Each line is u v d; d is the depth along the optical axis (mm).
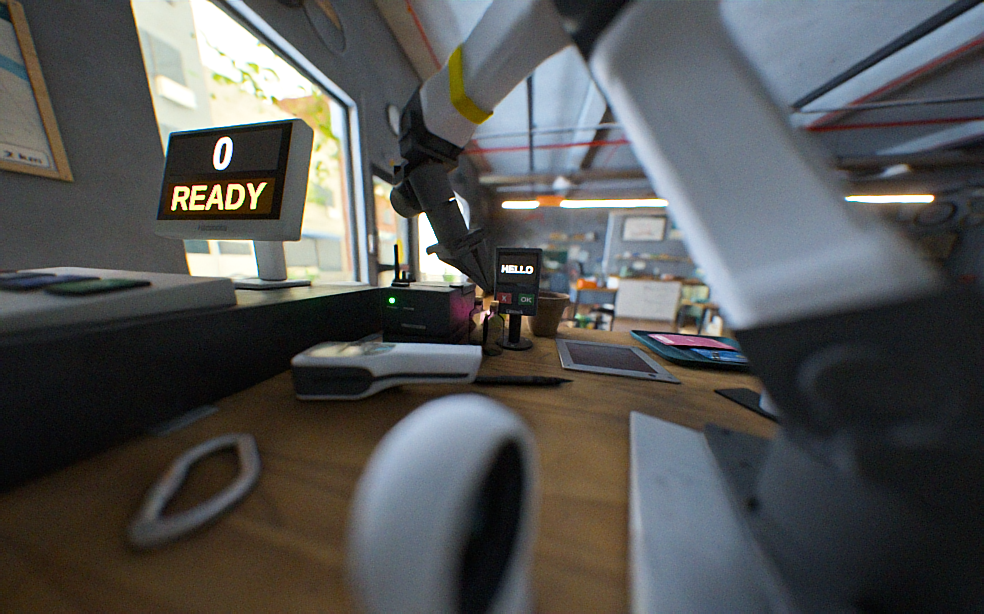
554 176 5155
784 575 109
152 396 208
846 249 92
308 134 371
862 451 86
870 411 88
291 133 356
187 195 391
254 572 118
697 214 126
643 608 103
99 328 180
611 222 5121
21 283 215
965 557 83
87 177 986
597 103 3437
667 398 291
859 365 87
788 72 3150
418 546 57
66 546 125
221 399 256
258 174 363
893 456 82
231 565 120
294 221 359
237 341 265
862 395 88
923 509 87
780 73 3171
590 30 144
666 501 151
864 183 6792
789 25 2555
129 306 209
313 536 134
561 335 538
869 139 4614
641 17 126
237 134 378
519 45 202
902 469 83
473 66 227
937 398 78
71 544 126
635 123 141
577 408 264
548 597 113
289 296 352
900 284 84
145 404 204
